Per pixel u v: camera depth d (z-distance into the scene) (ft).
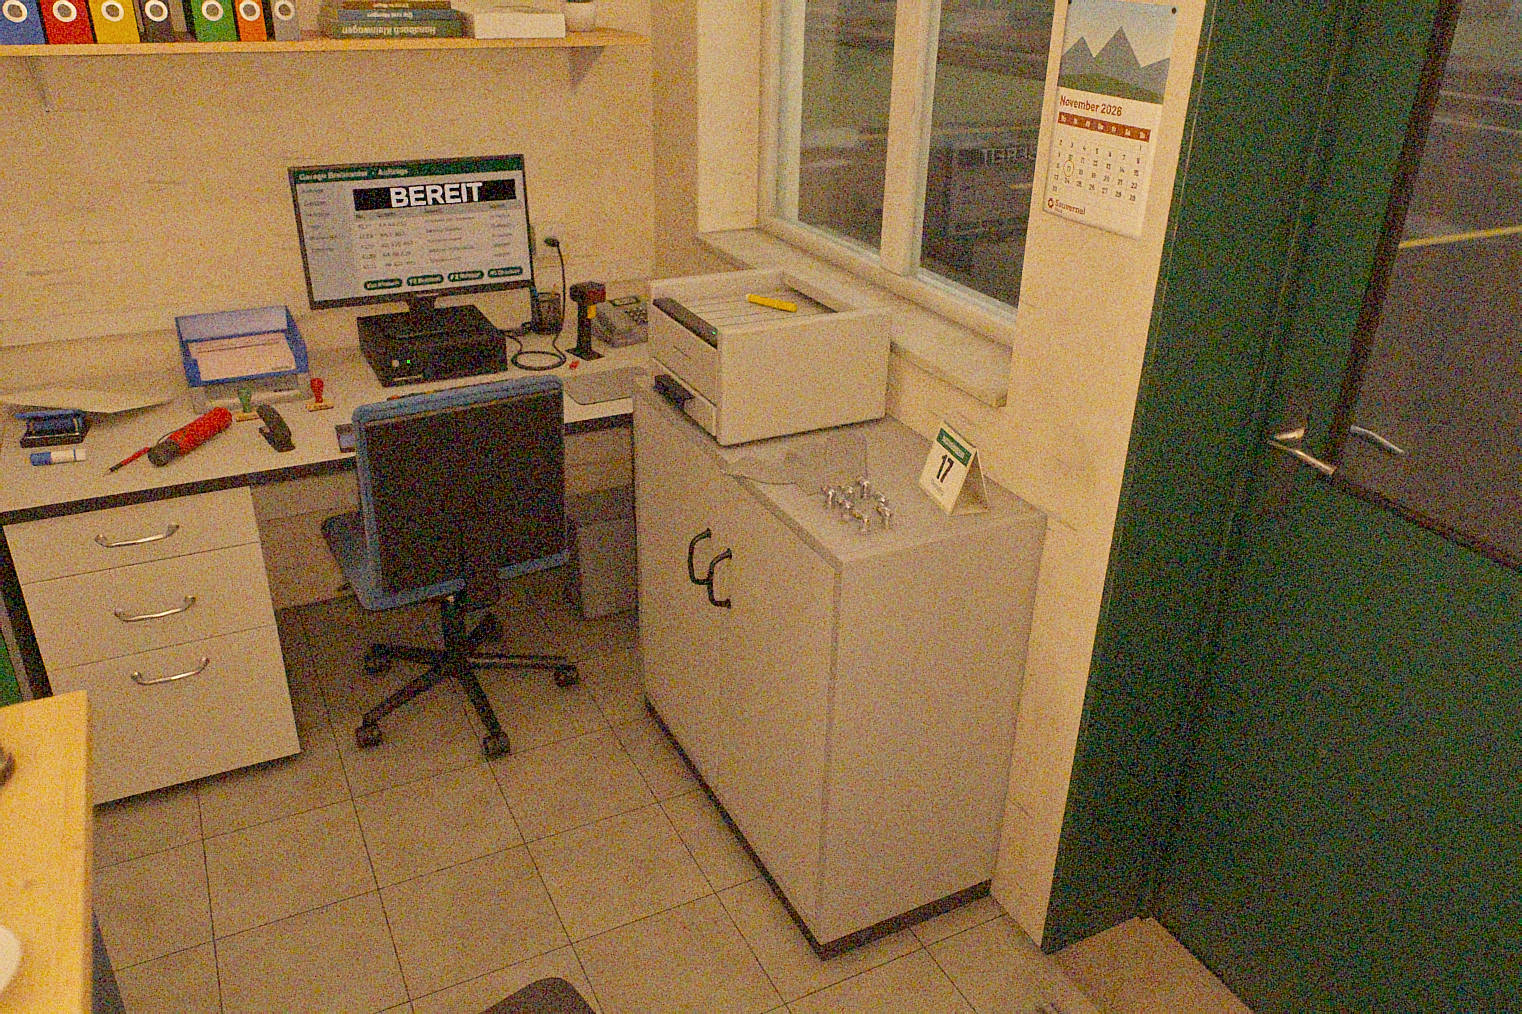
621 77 10.133
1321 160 5.438
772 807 7.337
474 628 10.449
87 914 3.164
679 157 10.040
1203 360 5.682
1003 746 7.090
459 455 7.668
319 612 10.627
